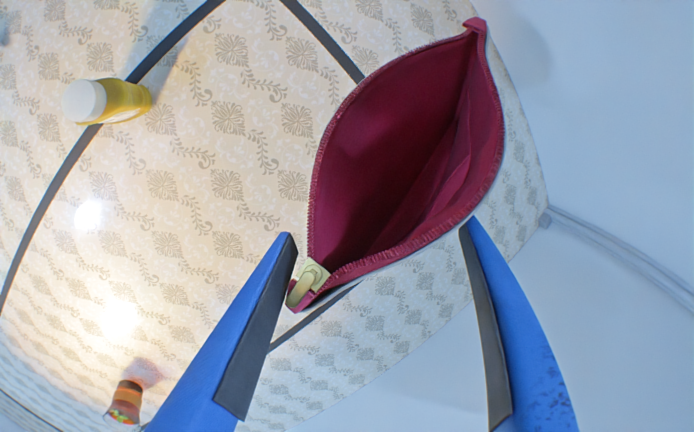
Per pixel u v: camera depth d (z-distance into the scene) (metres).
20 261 0.386
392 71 0.100
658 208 0.198
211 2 0.316
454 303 0.587
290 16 0.341
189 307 0.472
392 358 0.615
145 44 0.321
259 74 0.364
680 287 0.148
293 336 0.532
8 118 0.304
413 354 0.613
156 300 0.457
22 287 0.404
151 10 0.305
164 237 0.421
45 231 0.380
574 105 0.307
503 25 0.335
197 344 0.505
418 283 0.539
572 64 0.258
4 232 0.362
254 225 0.439
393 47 0.375
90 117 0.222
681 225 0.143
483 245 0.071
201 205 0.414
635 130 0.198
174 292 0.457
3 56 0.264
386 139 0.129
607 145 0.277
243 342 0.072
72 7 0.272
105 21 0.295
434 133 0.153
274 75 0.368
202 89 0.359
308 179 0.427
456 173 0.107
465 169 0.104
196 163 0.392
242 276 0.466
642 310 0.228
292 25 0.346
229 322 0.078
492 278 0.061
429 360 0.570
